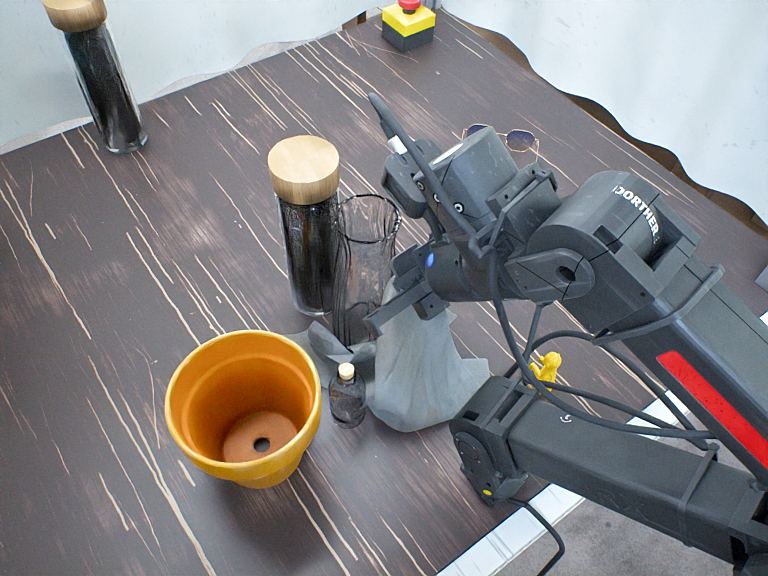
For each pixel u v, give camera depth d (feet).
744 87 2.755
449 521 2.144
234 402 2.245
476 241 1.312
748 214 5.290
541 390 1.535
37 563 2.026
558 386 1.835
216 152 3.194
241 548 2.072
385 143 3.275
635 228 1.160
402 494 2.194
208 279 2.719
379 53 3.748
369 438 2.312
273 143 3.248
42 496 2.152
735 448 1.222
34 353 2.478
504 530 2.142
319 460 2.257
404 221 2.955
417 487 2.210
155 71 3.390
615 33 3.234
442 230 1.610
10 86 3.023
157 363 2.469
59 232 2.849
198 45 3.435
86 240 2.826
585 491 1.708
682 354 1.165
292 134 3.294
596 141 3.336
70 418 2.322
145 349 2.504
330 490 2.194
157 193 3.012
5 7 2.781
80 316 2.587
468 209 1.323
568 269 1.266
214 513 2.136
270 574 2.028
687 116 3.136
